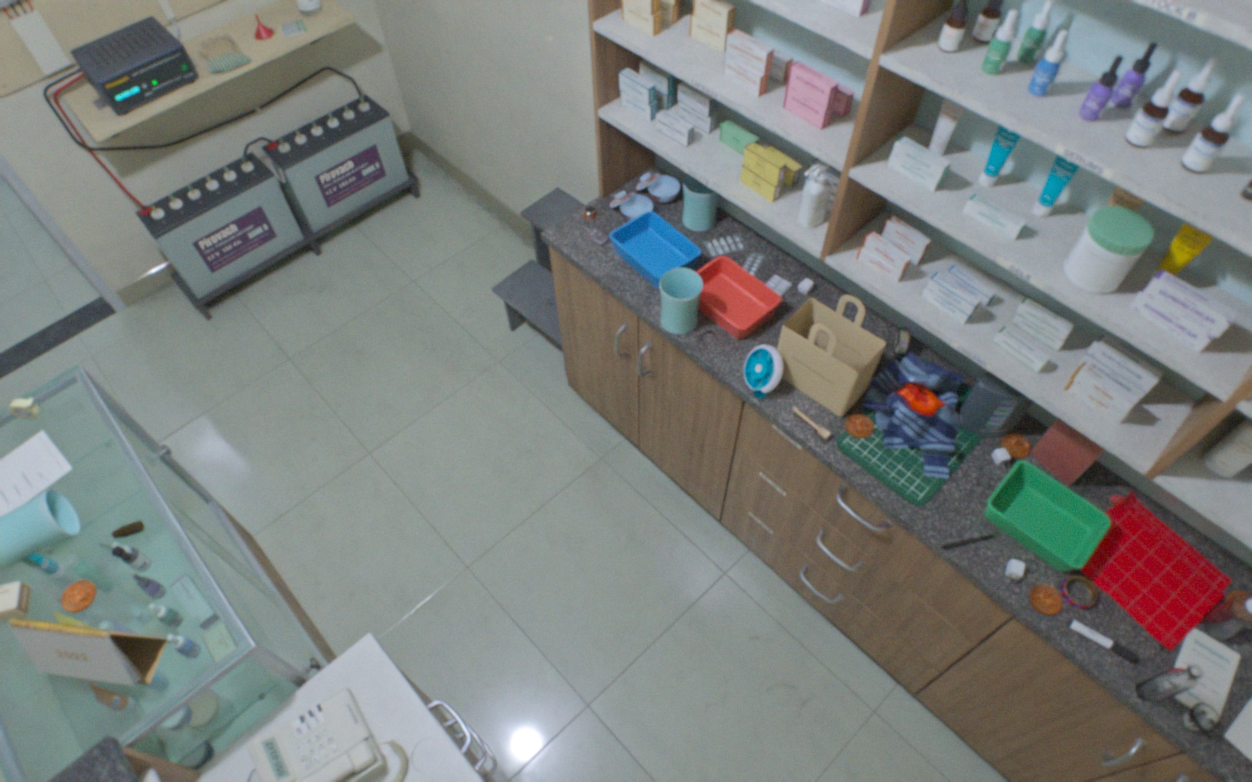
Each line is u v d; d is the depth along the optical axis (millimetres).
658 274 2037
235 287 3224
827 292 1993
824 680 2253
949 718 2048
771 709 2209
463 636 2352
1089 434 1393
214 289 3073
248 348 3030
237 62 2567
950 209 1387
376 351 3007
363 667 1560
